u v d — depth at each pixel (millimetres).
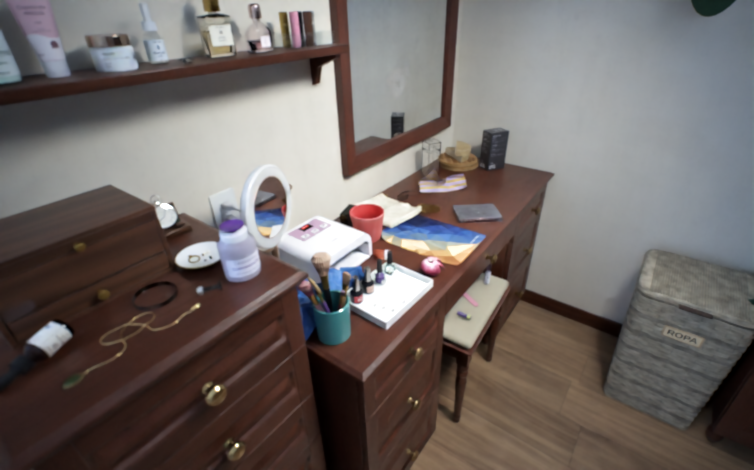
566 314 1991
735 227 1434
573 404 1572
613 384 1560
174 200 895
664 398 1454
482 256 1252
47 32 589
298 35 925
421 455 1405
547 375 1695
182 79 833
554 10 1485
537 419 1519
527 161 1791
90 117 721
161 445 571
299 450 882
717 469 1347
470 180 1641
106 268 616
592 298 1883
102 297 606
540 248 1935
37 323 559
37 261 540
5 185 653
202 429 630
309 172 1219
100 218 611
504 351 1815
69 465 470
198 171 922
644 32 1356
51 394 484
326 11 1092
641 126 1475
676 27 1302
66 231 577
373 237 1209
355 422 919
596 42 1449
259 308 628
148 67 696
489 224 1316
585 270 1845
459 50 1763
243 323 624
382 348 852
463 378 1376
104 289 621
